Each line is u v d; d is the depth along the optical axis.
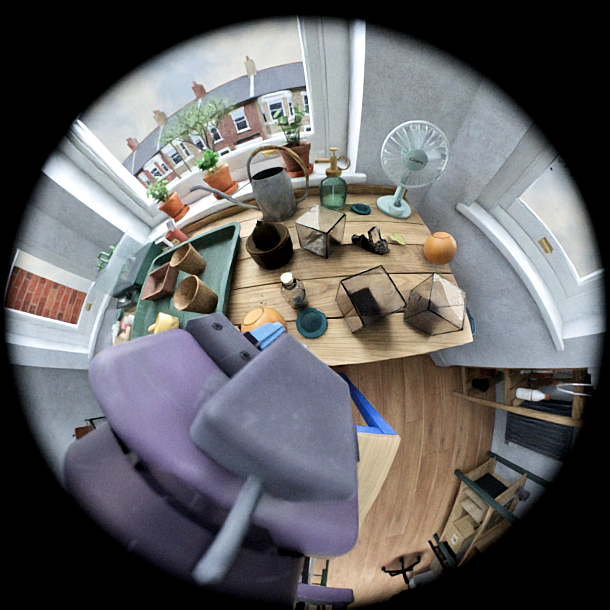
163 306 0.328
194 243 0.344
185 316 0.299
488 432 0.486
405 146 0.147
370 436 0.197
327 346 0.237
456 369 0.781
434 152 0.125
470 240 0.286
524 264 0.141
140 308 0.314
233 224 0.313
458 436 0.587
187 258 0.264
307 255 0.298
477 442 0.495
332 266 0.281
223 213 0.392
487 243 0.233
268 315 0.194
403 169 0.195
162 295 0.321
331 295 0.263
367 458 0.180
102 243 0.288
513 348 0.244
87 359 0.323
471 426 0.578
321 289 0.269
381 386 0.874
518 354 0.221
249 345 0.056
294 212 0.342
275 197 0.270
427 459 0.594
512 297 0.213
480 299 0.352
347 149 0.291
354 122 0.179
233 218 0.395
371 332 0.233
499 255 0.211
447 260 0.203
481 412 0.588
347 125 0.215
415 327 0.222
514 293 0.202
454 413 0.672
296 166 0.294
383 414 0.807
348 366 0.955
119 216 0.266
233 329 0.056
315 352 0.237
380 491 0.572
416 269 0.253
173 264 0.271
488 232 0.202
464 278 0.387
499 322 0.292
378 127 0.163
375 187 0.322
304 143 0.258
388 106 0.105
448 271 0.240
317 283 0.274
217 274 0.319
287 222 0.342
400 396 0.825
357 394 0.475
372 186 0.321
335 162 0.215
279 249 0.243
